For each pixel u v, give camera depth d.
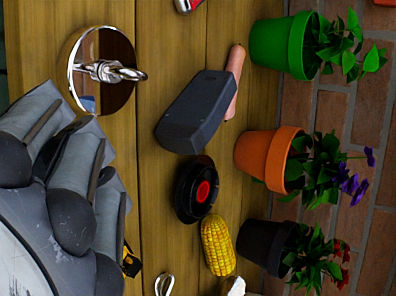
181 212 0.503
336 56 0.511
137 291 0.486
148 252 0.491
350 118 0.703
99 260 0.099
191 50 0.487
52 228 0.083
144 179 0.456
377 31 0.635
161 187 0.488
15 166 0.079
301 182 0.626
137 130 0.433
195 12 0.478
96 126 0.136
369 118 0.680
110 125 0.392
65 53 0.315
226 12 0.541
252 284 0.870
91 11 0.340
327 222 0.778
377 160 0.690
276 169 0.577
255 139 0.621
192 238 0.582
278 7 0.695
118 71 0.314
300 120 0.762
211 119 0.437
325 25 0.580
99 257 0.101
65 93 0.325
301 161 0.642
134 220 0.454
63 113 0.126
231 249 0.603
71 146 0.122
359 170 0.714
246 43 0.611
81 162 0.113
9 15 0.289
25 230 0.077
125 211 0.132
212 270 0.614
